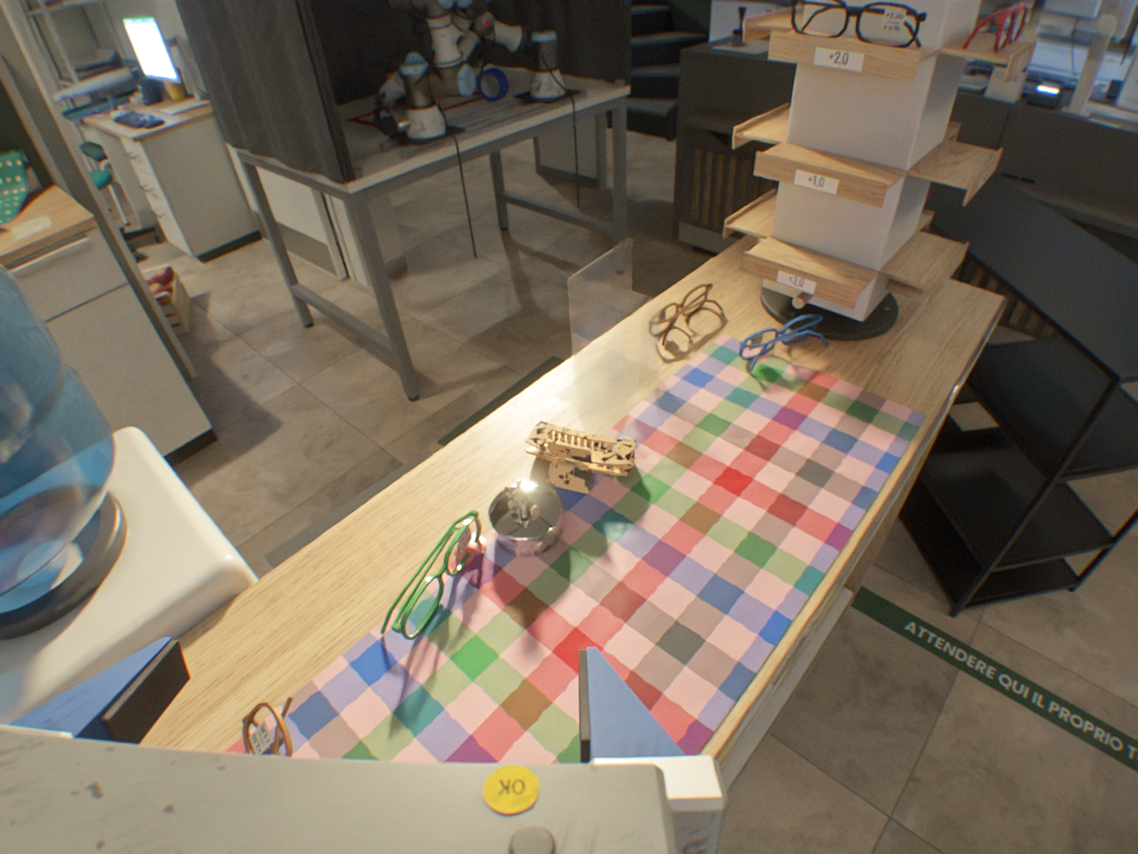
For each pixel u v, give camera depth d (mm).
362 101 2415
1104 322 1061
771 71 2203
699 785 104
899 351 774
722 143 2470
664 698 463
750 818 1196
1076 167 1708
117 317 1678
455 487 640
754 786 1242
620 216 2675
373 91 2474
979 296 865
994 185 1561
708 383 743
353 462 2042
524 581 549
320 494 1941
